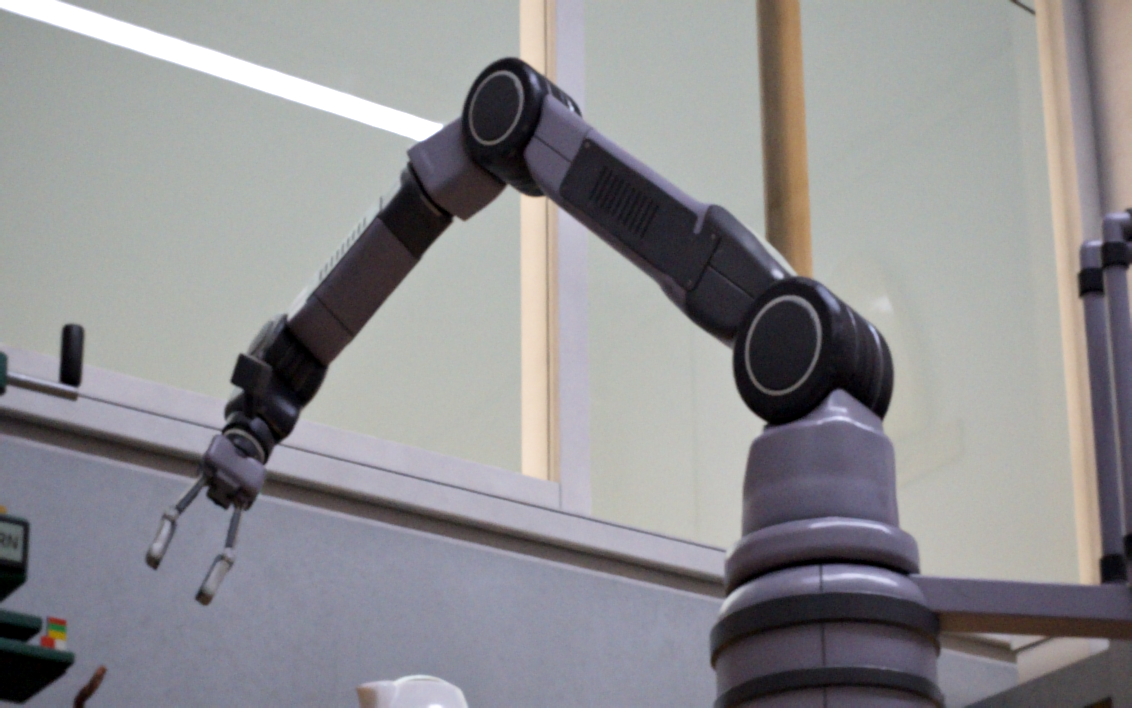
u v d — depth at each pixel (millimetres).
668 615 2858
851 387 1768
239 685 2515
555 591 2775
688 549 2876
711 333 1837
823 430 1733
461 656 2680
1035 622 1739
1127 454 1776
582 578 2802
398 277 2079
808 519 1701
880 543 1702
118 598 2463
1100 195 3690
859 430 1739
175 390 2660
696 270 1848
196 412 2668
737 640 1699
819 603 1668
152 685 2459
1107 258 1824
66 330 2155
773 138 9383
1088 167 3690
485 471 2866
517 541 2765
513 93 1998
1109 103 3705
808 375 1755
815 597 1670
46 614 2413
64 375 2141
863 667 1656
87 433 2484
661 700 2819
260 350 2096
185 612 2503
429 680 2080
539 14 3159
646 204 1900
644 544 2841
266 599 2561
